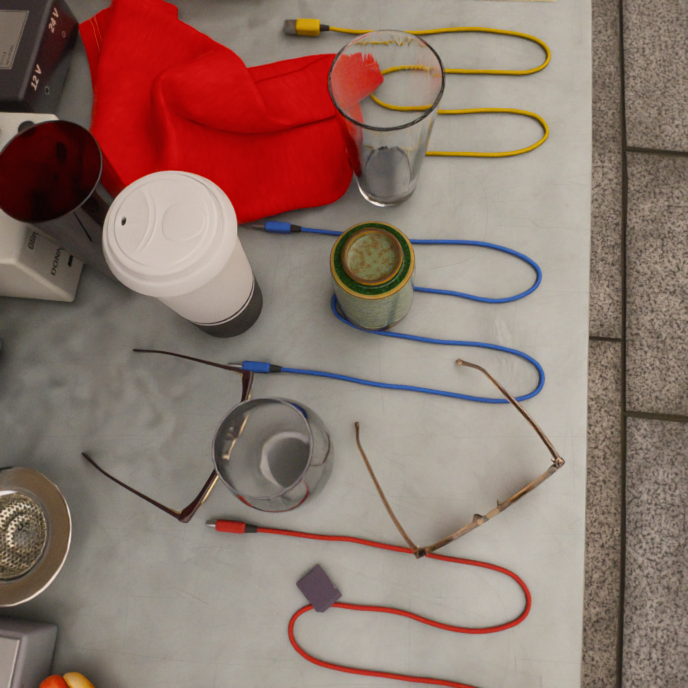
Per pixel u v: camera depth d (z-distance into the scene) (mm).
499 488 533
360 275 496
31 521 551
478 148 618
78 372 584
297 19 658
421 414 554
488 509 529
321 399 563
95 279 607
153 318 593
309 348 576
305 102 617
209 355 580
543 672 495
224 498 546
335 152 614
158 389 575
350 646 509
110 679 513
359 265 498
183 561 534
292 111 604
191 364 579
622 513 1262
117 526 545
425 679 496
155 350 562
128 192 436
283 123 598
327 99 624
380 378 564
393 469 543
